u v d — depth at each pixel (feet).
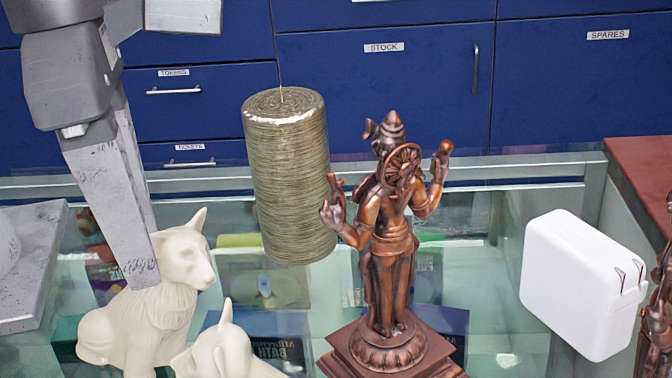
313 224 1.862
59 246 2.081
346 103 6.306
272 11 5.856
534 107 6.253
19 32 1.110
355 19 5.865
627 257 1.423
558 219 1.558
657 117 6.259
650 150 2.333
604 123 6.314
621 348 1.524
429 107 6.295
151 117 6.473
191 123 6.492
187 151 6.665
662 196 2.088
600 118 6.287
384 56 6.037
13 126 6.584
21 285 1.857
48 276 1.924
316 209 1.845
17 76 6.289
